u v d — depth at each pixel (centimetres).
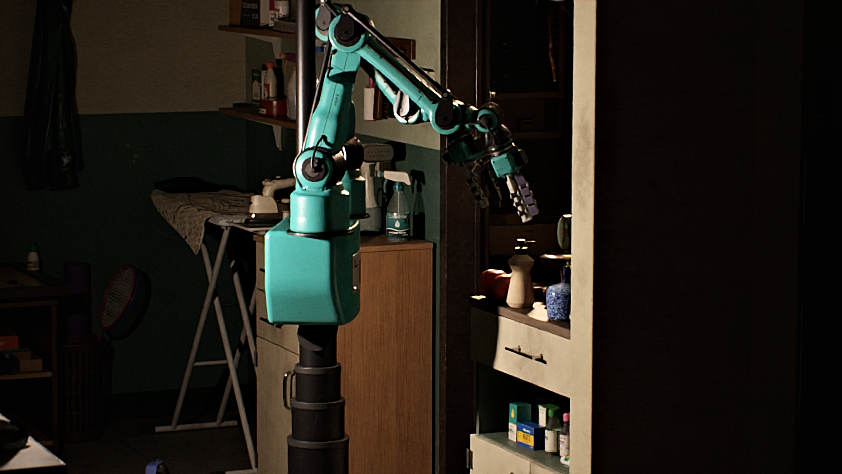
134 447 851.3
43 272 848.6
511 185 594.8
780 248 575.5
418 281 743.9
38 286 815.0
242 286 912.9
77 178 882.9
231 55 900.8
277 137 871.2
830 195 594.1
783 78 570.5
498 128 593.5
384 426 745.0
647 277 562.2
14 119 871.3
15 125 871.7
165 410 905.2
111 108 885.0
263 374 761.8
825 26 659.2
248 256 910.7
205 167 901.8
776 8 567.5
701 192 565.3
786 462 583.0
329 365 628.9
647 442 567.2
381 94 764.2
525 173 832.1
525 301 619.7
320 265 609.1
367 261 736.4
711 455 574.5
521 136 814.2
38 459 492.1
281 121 814.0
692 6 558.7
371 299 738.4
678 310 566.4
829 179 593.4
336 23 598.4
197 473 810.4
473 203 738.4
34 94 857.7
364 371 740.2
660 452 568.8
